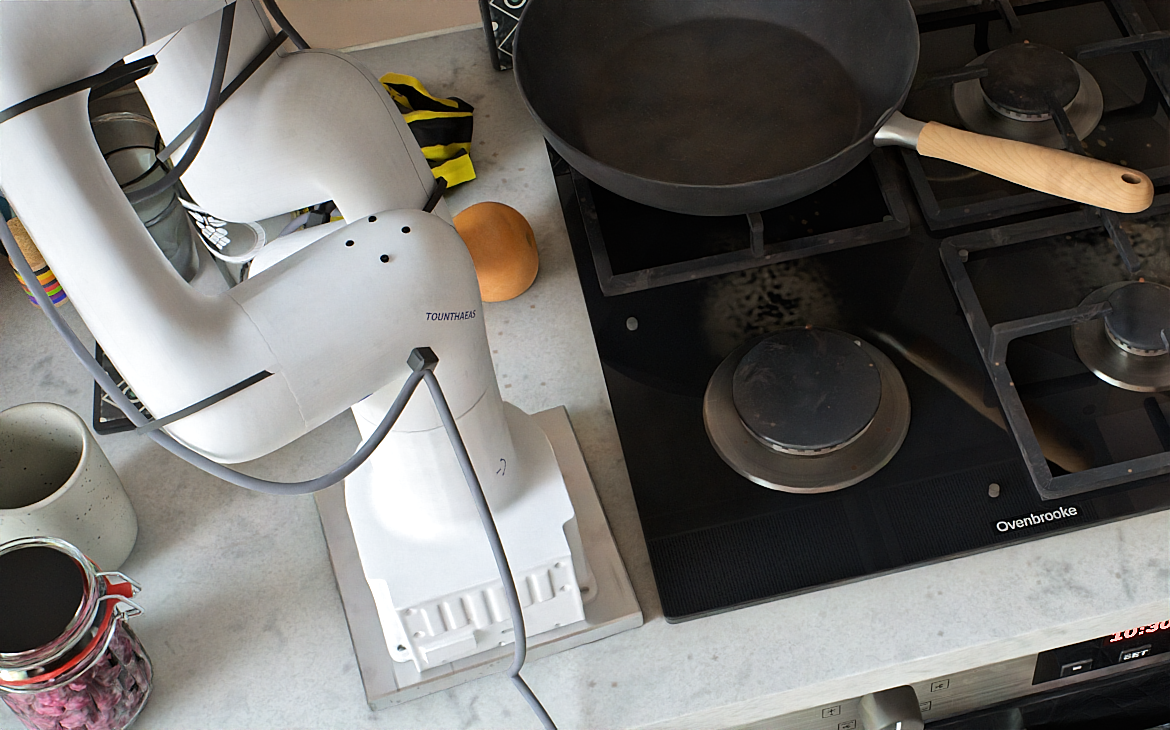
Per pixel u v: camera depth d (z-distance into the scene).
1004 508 1.115
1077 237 1.246
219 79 0.898
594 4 1.278
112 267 0.794
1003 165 1.109
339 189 0.940
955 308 1.209
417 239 0.862
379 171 0.943
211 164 0.938
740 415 1.130
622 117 1.251
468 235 1.176
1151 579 1.094
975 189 1.273
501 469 0.997
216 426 0.826
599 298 1.216
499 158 1.305
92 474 1.032
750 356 1.157
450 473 0.963
